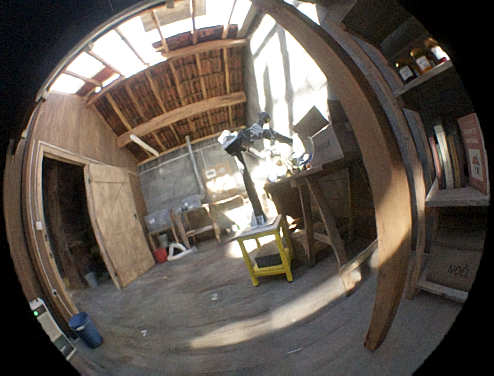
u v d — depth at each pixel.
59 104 0.566
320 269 0.997
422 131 0.329
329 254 1.127
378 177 0.225
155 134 2.920
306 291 0.824
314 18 0.525
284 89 1.502
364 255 0.642
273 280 1.106
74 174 2.122
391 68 0.320
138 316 0.826
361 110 0.207
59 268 1.184
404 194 0.188
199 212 3.420
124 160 2.641
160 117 2.541
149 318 0.814
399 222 0.187
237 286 1.177
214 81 2.476
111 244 1.559
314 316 0.584
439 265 0.170
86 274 1.477
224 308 0.902
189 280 1.509
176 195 3.360
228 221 3.503
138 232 2.229
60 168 1.369
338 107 0.649
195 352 0.489
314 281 0.891
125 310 0.895
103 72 1.047
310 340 0.436
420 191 0.280
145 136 2.907
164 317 0.845
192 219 3.390
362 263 0.799
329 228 0.701
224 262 1.815
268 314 0.734
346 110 0.244
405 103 0.238
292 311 0.692
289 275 0.986
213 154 3.514
